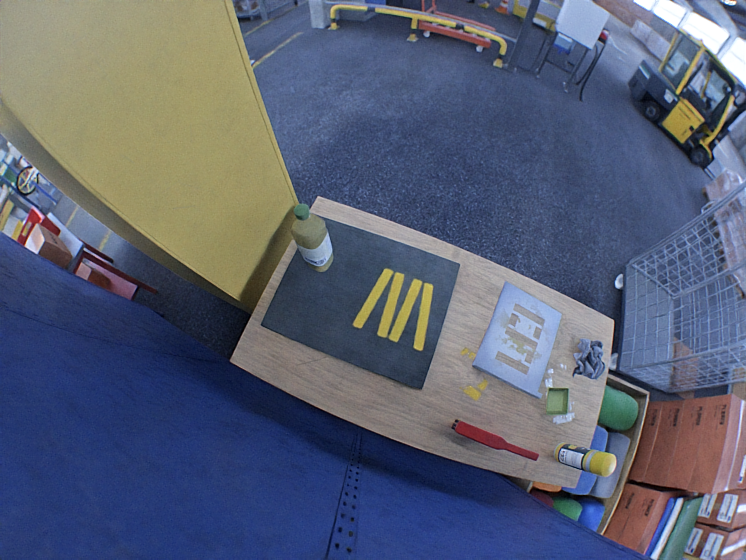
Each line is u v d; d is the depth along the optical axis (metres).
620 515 0.920
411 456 1.017
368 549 0.297
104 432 0.241
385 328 0.770
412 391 0.728
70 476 0.126
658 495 0.725
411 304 0.792
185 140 0.406
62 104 0.150
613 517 0.964
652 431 1.057
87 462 0.166
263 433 0.615
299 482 0.443
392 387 0.732
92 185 0.264
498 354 0.759
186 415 0.473
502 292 0.817
